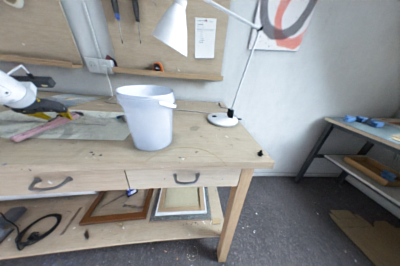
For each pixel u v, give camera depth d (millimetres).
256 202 1341
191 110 894
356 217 1300
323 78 1142
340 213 1317
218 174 525
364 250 1076
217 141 556
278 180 1625
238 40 956
